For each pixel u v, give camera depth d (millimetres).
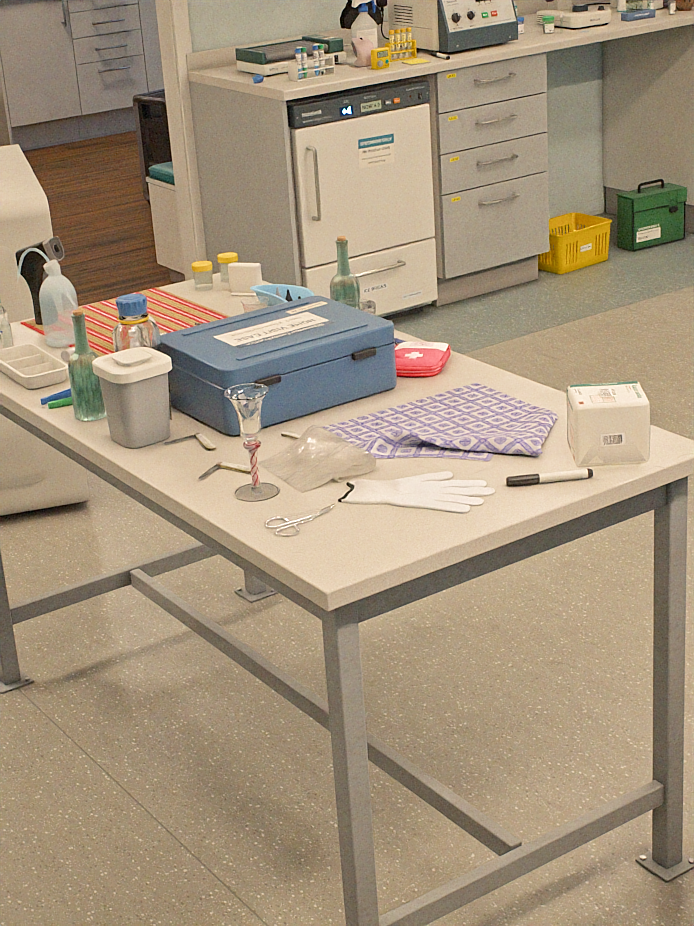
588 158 7050
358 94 5525
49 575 4183
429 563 2326
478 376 2993
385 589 2293
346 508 2488
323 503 2511
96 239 7340
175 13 5746
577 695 3475
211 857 3033
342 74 5562
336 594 2244
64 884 2988
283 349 2819
